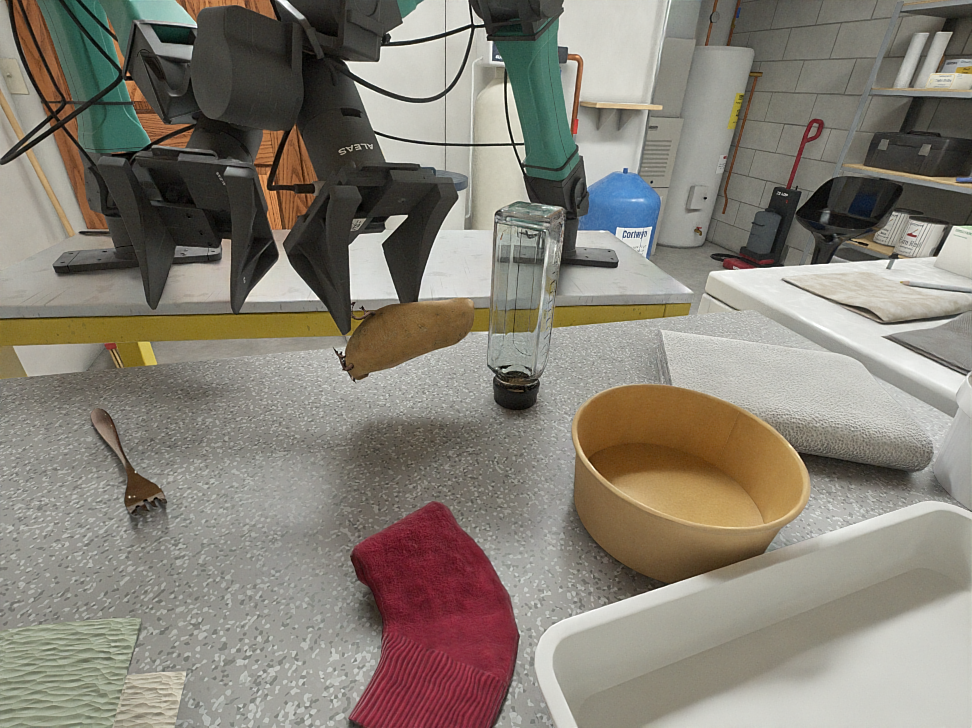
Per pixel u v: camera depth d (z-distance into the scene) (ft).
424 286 2.183
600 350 1.866
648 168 11.986
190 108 1.571
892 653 0.878
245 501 1.132
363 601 0.929
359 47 1.201
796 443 1.324
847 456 1.312
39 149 6.328
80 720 0.552
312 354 1.741
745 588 0.881
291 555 1.010
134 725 0.660
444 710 0.755
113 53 1.894
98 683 0.589
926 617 0.943
